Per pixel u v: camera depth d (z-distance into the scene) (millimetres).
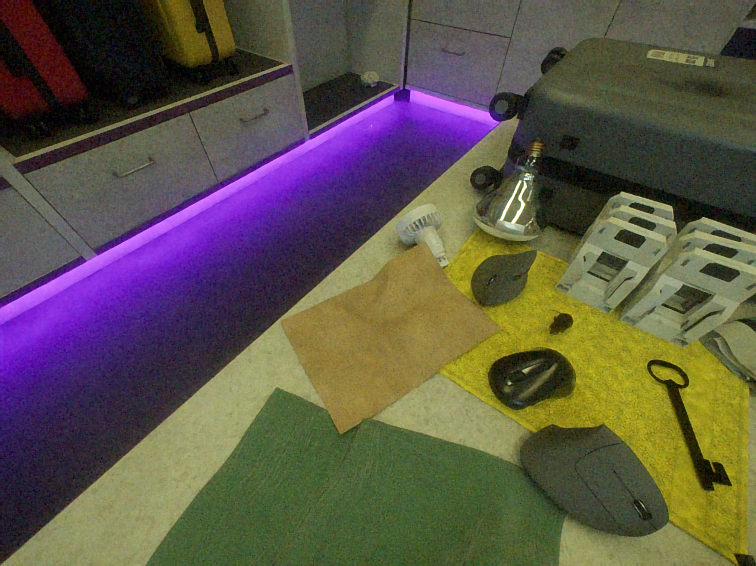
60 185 1019
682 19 1327
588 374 424
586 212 553
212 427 383
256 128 1466
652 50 576
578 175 523
